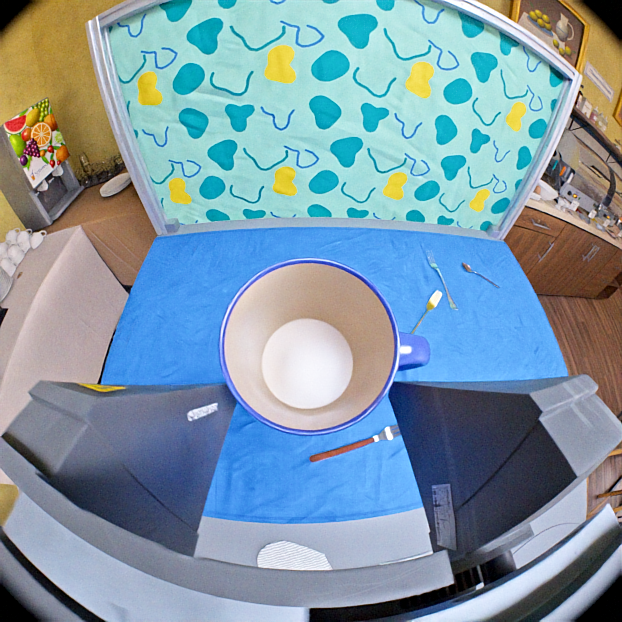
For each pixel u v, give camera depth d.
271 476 0.368
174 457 0.056
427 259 0.658
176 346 0.501
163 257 0.653
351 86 0.411
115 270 1.137
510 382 0.051
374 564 0.268
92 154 1.123
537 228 0.944
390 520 0.317
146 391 0.054
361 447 0.398
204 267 0.628
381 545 0.290
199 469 0.070
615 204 0.721
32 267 0.692
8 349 0.461
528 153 0.467
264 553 0.281
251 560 0.273
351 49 0.331
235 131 0.500
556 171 0.851
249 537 0.300
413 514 0.320
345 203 0.706
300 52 0.341
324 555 0.279
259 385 0.157
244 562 0.269
